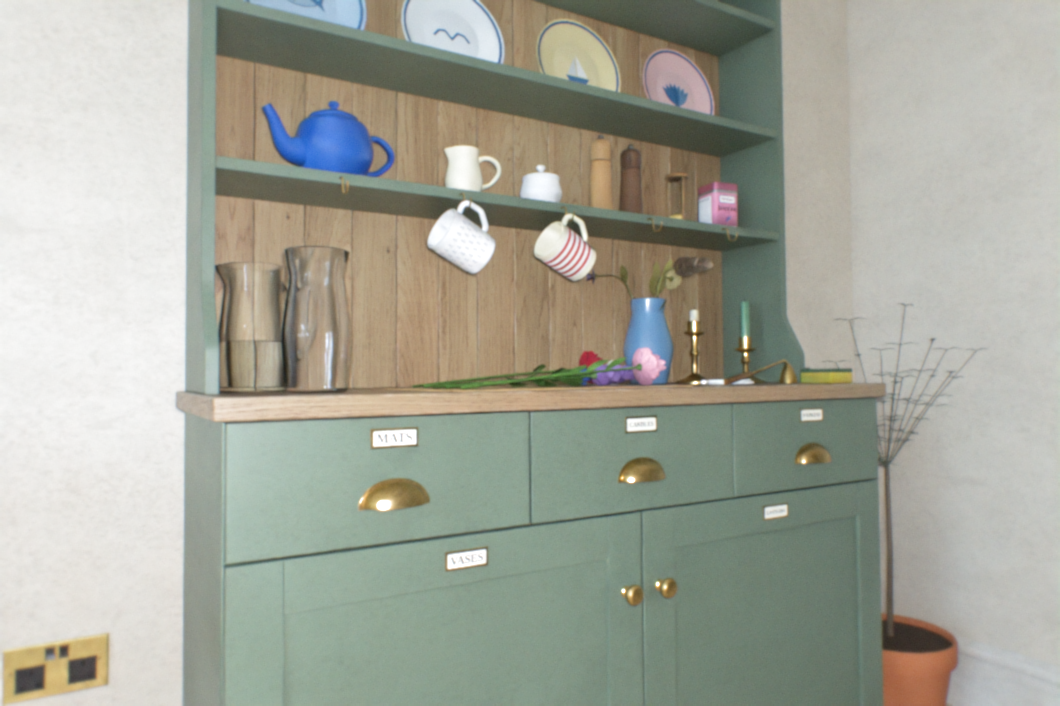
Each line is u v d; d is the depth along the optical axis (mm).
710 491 1328
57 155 1219
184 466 1279
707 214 1785
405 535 1023
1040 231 1856
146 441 1274
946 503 2053
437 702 1049
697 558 1317
